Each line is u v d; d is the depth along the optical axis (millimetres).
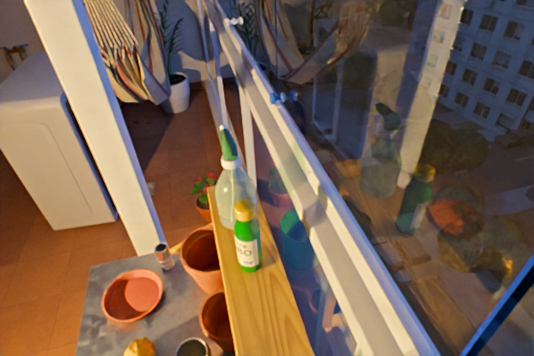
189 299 807
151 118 3256
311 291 1774
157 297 811
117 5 3043
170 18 3210
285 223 2147
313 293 1764
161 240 1089
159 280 829
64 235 2150
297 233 2079
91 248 2060
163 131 3064
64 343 1620
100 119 783
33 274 1932
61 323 1698
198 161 2692
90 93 742
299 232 2085
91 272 879
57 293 1831
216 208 769
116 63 1164
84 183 1954
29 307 1774
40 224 2234
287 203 2284
